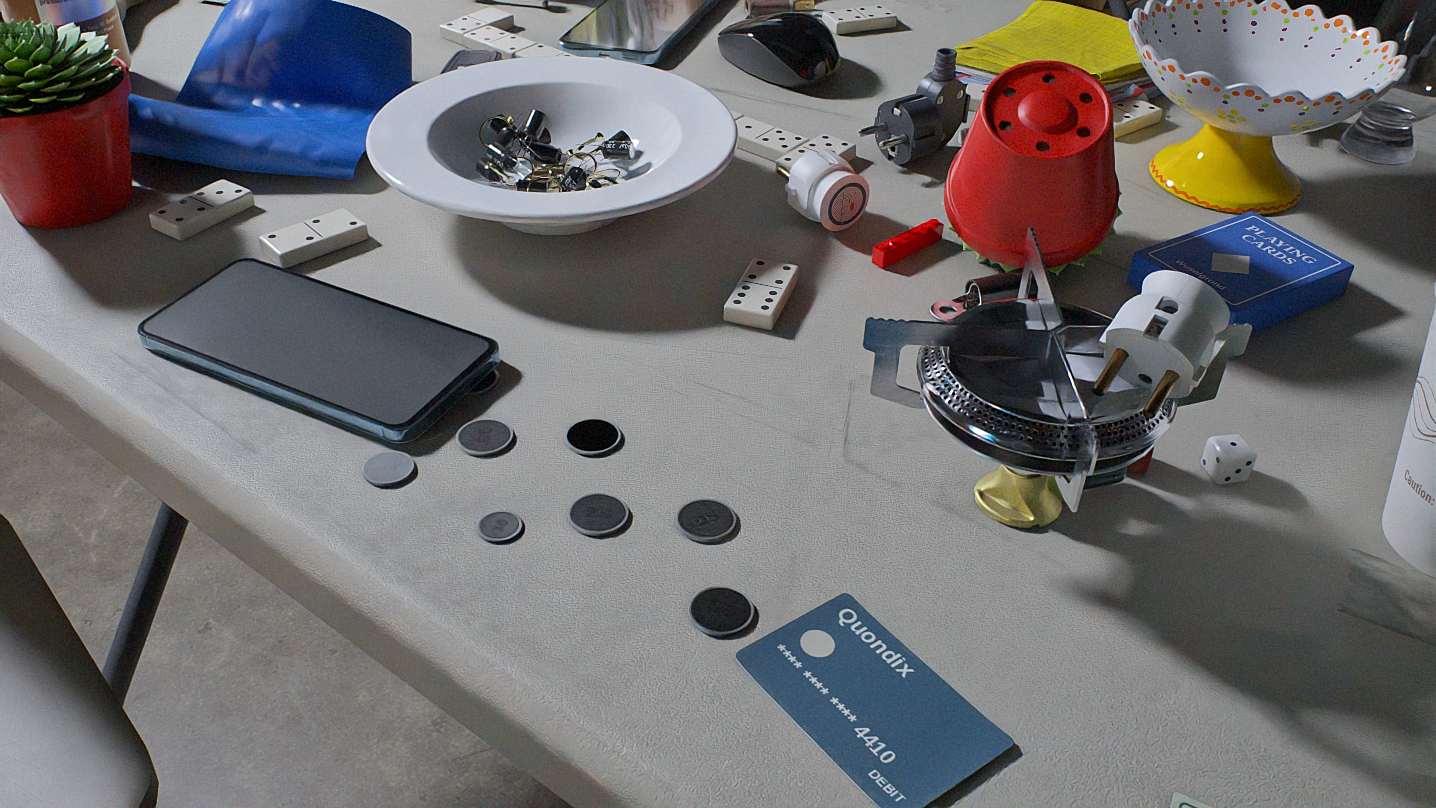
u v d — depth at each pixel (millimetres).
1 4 768
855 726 430
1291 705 443
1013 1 997
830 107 828
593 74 755
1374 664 459
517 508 513
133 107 708
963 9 979
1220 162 735
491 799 1268
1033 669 453
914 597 480
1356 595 487
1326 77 737
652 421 561
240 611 1457
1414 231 719
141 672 1382
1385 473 546
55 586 1479
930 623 470
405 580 479
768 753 421
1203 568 497
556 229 677
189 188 717
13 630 849
